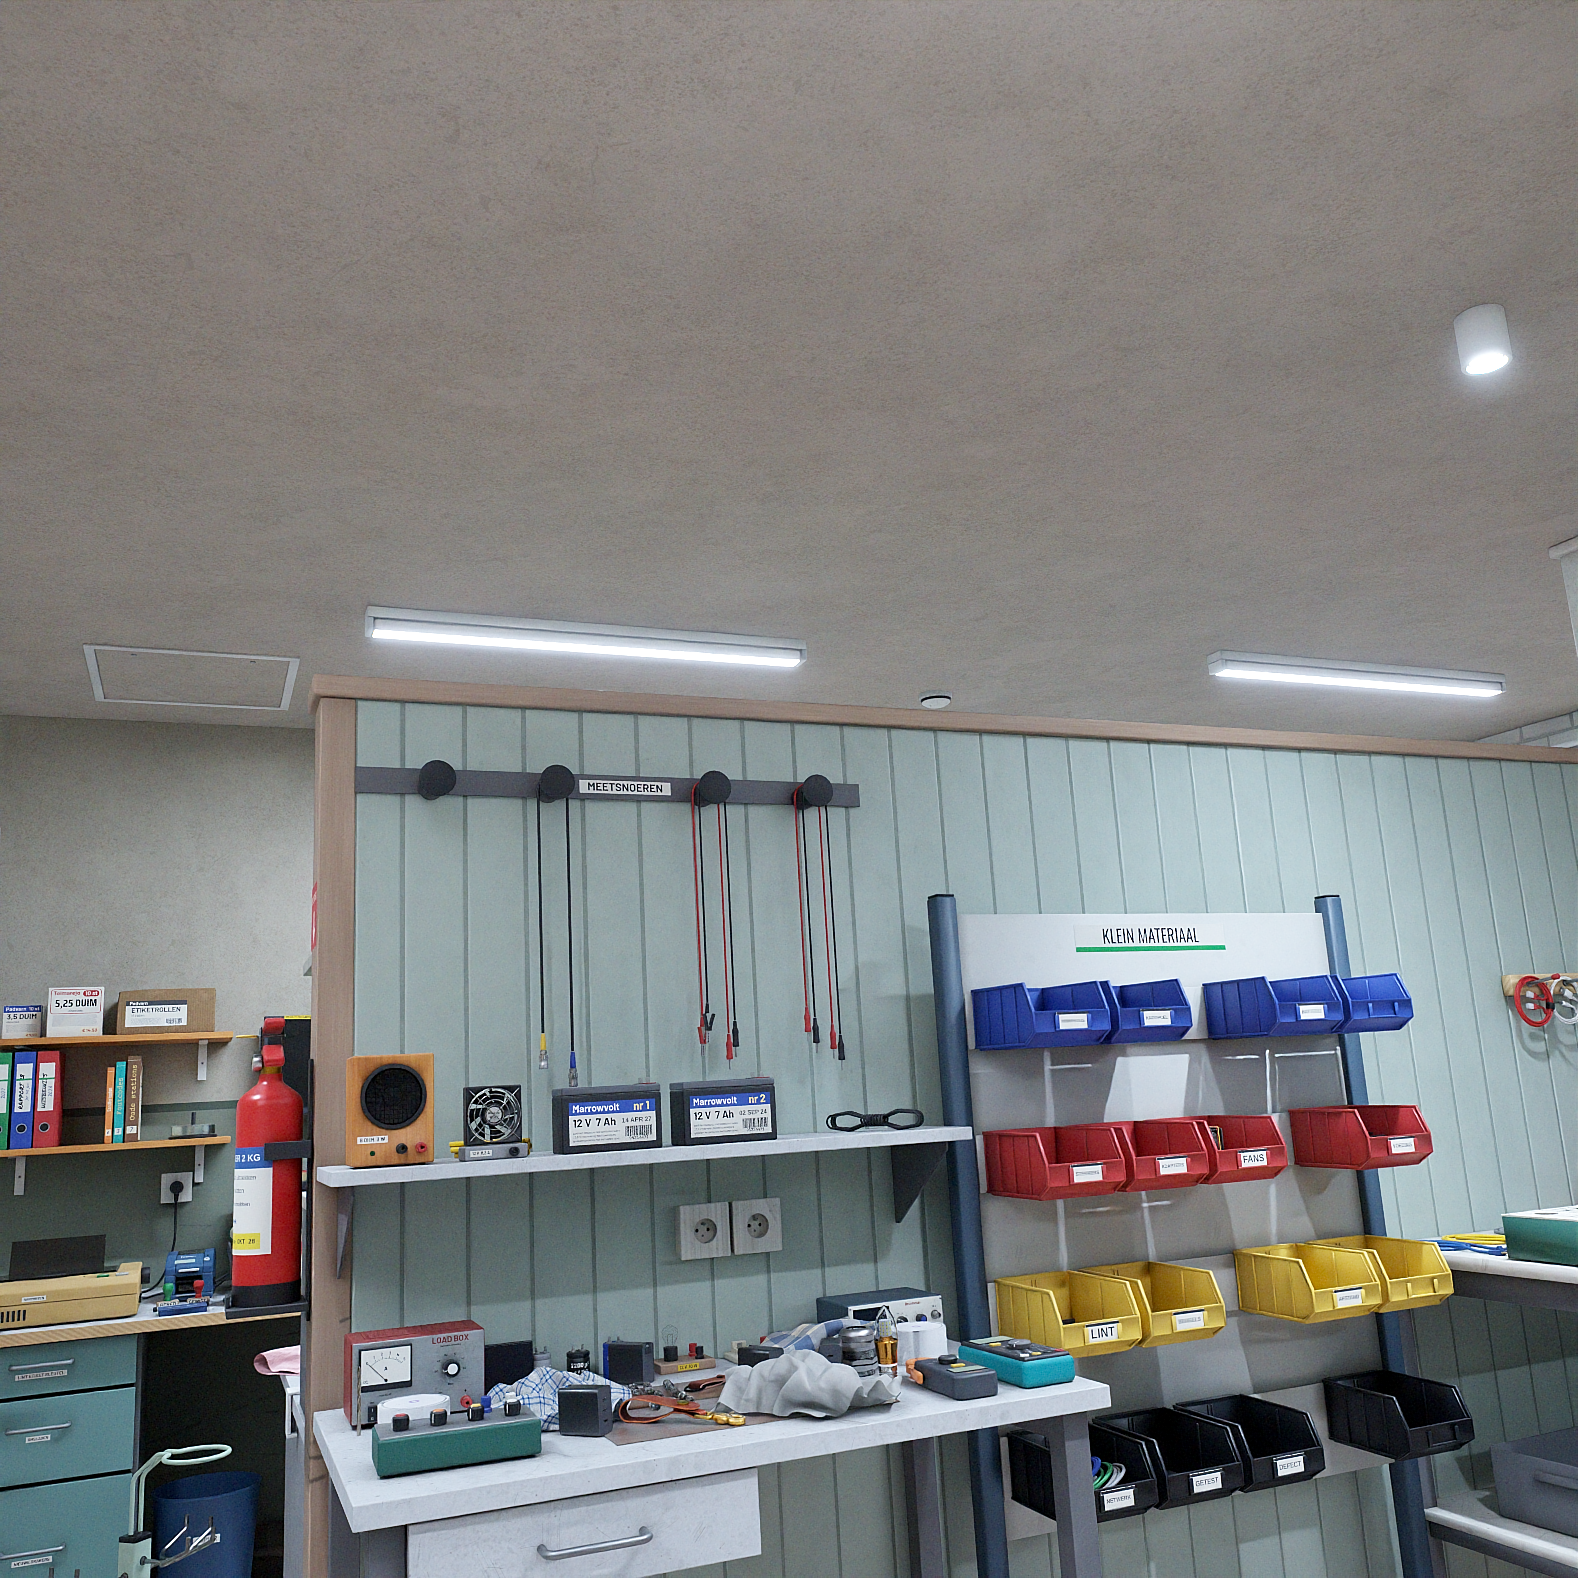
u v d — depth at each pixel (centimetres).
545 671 414.7
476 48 169.1
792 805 251.1
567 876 227.7
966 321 236.2
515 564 331.3
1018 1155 229.0
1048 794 272.7
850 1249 237.6
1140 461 294.3
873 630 394.1
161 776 441.0
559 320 228.9
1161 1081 257.3
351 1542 194.2
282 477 279.5
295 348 232.9
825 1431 173.5
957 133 189.1
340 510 296.3
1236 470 301.4
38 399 244.5
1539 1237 242.0
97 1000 403.7
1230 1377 249.6
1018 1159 229.0
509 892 228.2
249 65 169.8
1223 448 290.3
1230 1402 246.2
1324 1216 264.9
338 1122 210.7
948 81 179.2
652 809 240.7
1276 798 294.6
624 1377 207.6
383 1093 195.4
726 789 237.7
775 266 217.3
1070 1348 216.5
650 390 253.3
